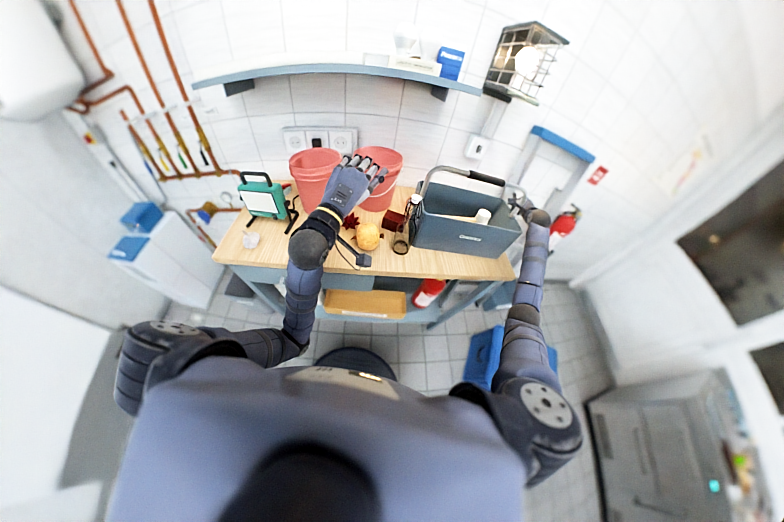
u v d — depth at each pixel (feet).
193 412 0.224
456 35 1.090
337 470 0.191
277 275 1.856
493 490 0.191
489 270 1.865
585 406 2.868
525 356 0.715
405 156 2.272
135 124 1.354
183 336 0.464
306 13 0.949
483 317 4.570
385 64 1.380
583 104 1.289
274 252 1.726
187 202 2.721
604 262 4.167
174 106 1.341
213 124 1.699
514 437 0.325
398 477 0.216
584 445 2.303
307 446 0.233
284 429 0.248
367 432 0.267
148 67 0.906
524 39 0.959
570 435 0.287
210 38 0.930
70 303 1.223
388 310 3.753
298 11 0.924
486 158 2.185
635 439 1.337
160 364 0.330
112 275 2.095
